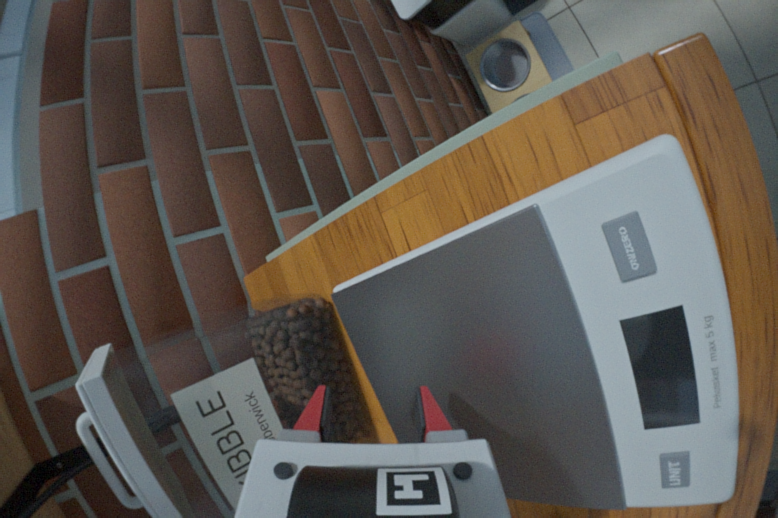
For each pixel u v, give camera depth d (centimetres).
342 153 56.1
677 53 7.7
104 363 16.4
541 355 13.0
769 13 32.5
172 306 33.8
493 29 88.1
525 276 12.7
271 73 50.3
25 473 15.6
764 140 46.6
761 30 36.3
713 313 8.0
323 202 51.3
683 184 8.0
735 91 48.6
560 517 16.3
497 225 12.9
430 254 15.8
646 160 8.6
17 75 29.7
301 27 56.4
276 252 40.4
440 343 16.9
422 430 13.2
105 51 31.3
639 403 10.5
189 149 38.7
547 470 14.0
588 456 12.3
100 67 30.9
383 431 27.4
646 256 9.2
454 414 17.6
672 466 9.4
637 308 10.0
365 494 6.8
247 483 8.3
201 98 40.8
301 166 50.6
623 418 11.1
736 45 43.5
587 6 67.9
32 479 15.9
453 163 15.7
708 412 8.4
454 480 8.9
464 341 15.8
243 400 20.0
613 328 10.8
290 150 49.3
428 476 7.5
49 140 25.9
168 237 35.5
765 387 7.5
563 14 73.4
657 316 9.5
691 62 7.4
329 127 55.7
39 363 22.1
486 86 88.4
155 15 36.8
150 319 31.8
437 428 12.9
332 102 57.2
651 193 8.8
